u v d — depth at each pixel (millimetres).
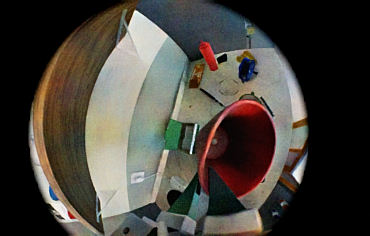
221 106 256
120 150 273
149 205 488
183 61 364
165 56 271
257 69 96
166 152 458
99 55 71
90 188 140
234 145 99
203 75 318
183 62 367
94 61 69
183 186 295
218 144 120
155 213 416
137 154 337
